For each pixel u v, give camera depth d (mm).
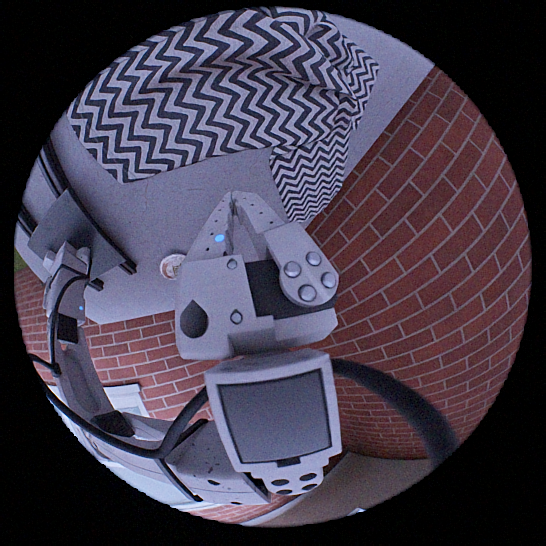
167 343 584
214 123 102
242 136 132
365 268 429
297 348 778
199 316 59
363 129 164
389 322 367
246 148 151
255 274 58
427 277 259
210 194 192
